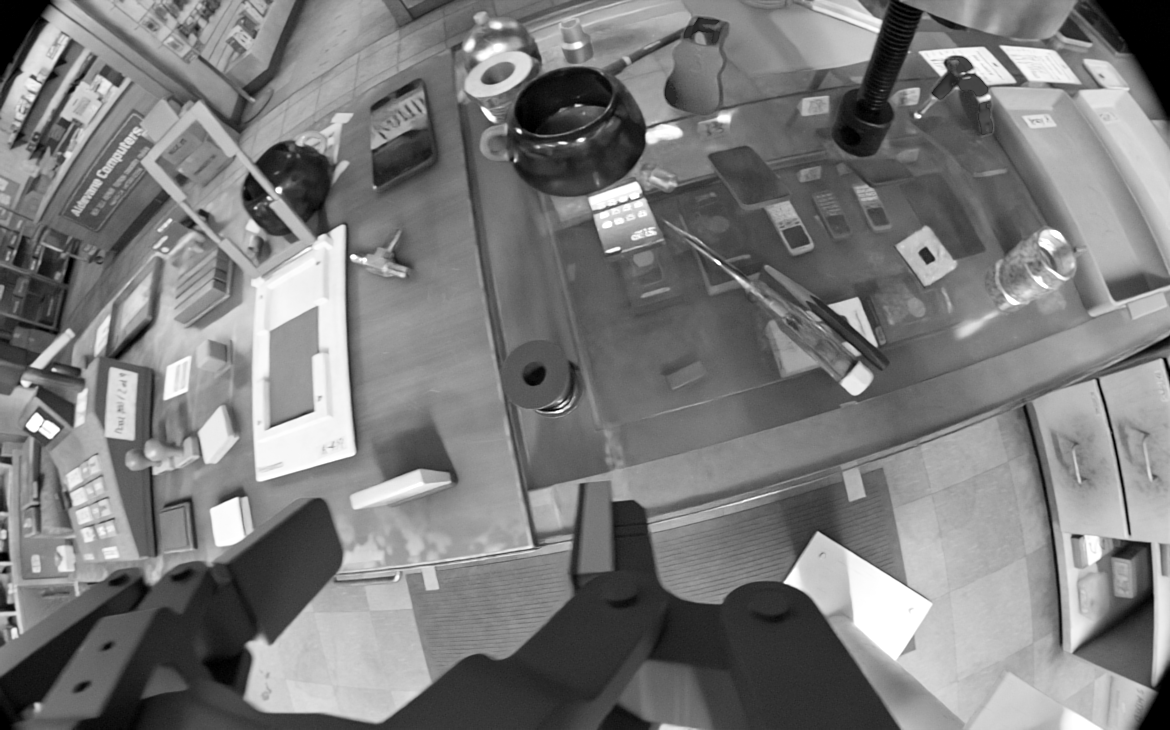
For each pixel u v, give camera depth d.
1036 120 0.231
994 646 0.803
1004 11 0.086
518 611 1.187
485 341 0.329
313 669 1.332
